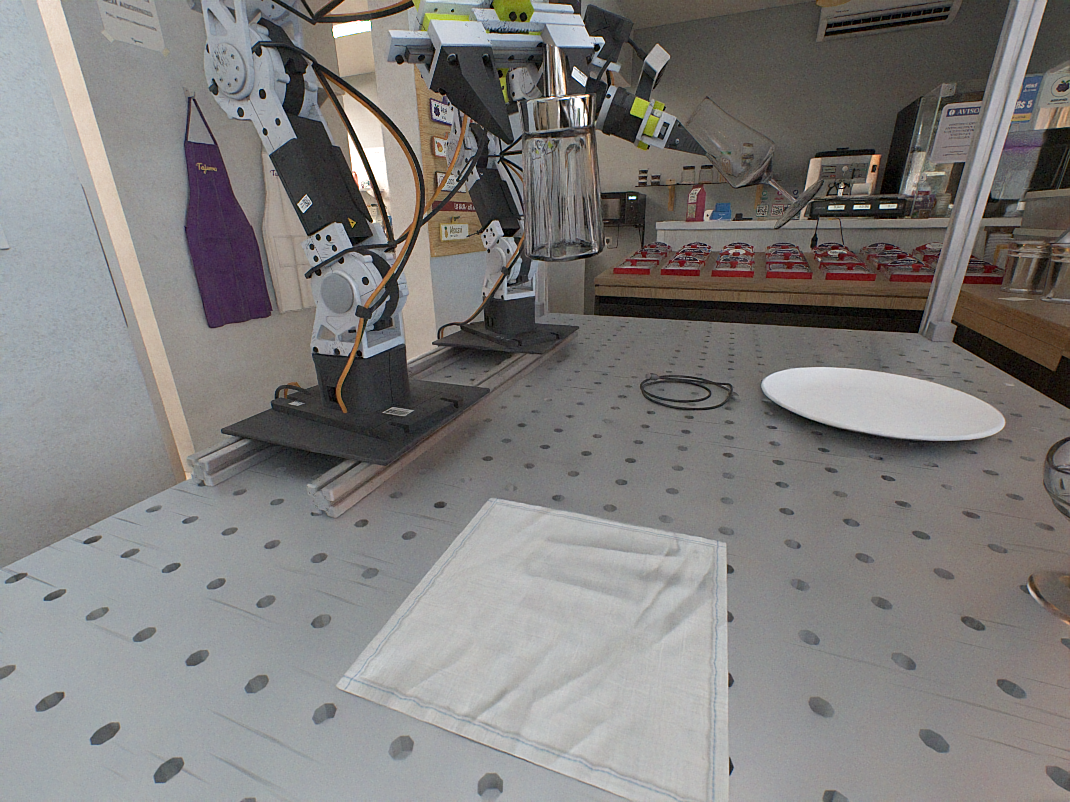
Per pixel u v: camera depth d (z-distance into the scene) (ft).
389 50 1.117
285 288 8.376
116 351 2.934
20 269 2.499
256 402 8.199
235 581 1.188
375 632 1.034
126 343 2.977
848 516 1.408
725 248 7.631
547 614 1.069
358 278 1.654
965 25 11.400
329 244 1.618
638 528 1.362
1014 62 2.850
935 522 1.374
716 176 14.426
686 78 13.900
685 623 1.040
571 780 0.756
